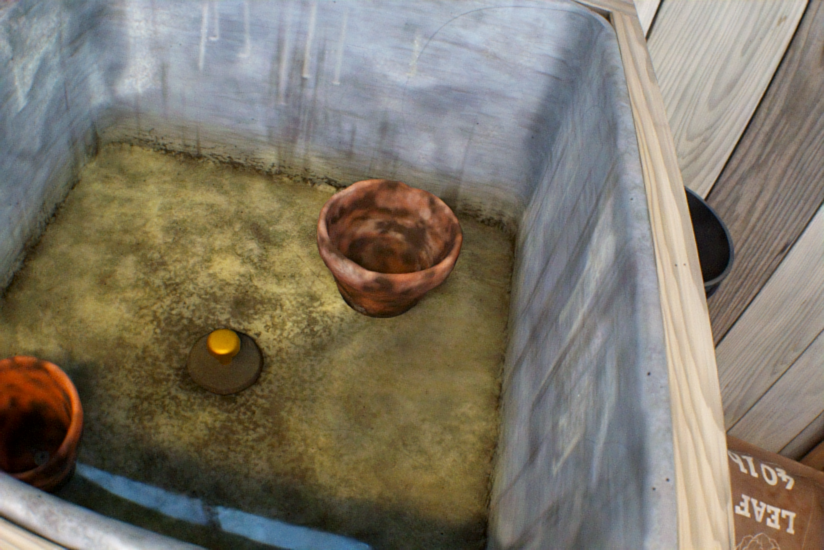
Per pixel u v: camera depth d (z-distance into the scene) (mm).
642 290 259
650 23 584
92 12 451
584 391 292
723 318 870
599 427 261
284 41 478
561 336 355
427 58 477
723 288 829
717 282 552
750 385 973
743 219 741
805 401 988
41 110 431
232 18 465
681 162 697
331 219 486
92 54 481
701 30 577
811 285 800
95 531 158
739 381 968
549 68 470
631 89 364
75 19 432
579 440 282
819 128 628
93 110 521
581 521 252
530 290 467
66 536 155
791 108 619
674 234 285
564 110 480
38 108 425
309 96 514
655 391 227
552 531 284
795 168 674
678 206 299
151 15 465
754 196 713
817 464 1011
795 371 935
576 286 348
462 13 446
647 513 198
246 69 500
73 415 346
